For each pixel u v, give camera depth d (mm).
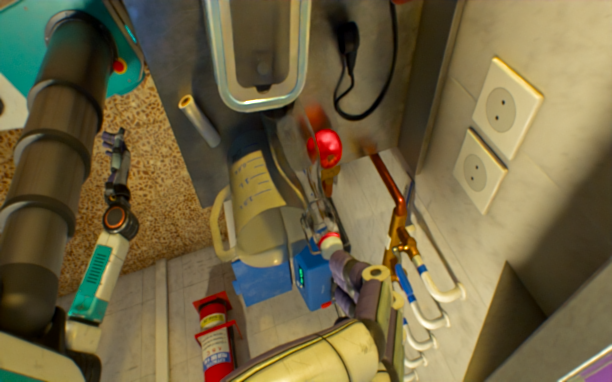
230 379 106
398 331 152
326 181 1243
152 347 1811
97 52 943
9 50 978
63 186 654
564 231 393
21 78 1033
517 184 446
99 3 975
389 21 533
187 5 429
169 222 1917
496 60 427
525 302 459
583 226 368
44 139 691
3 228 584
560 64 354
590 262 370
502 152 448
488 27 436
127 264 2026
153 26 432
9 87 1041
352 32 490
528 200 434
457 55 504
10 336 455
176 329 1859
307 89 564
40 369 471
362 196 1078
